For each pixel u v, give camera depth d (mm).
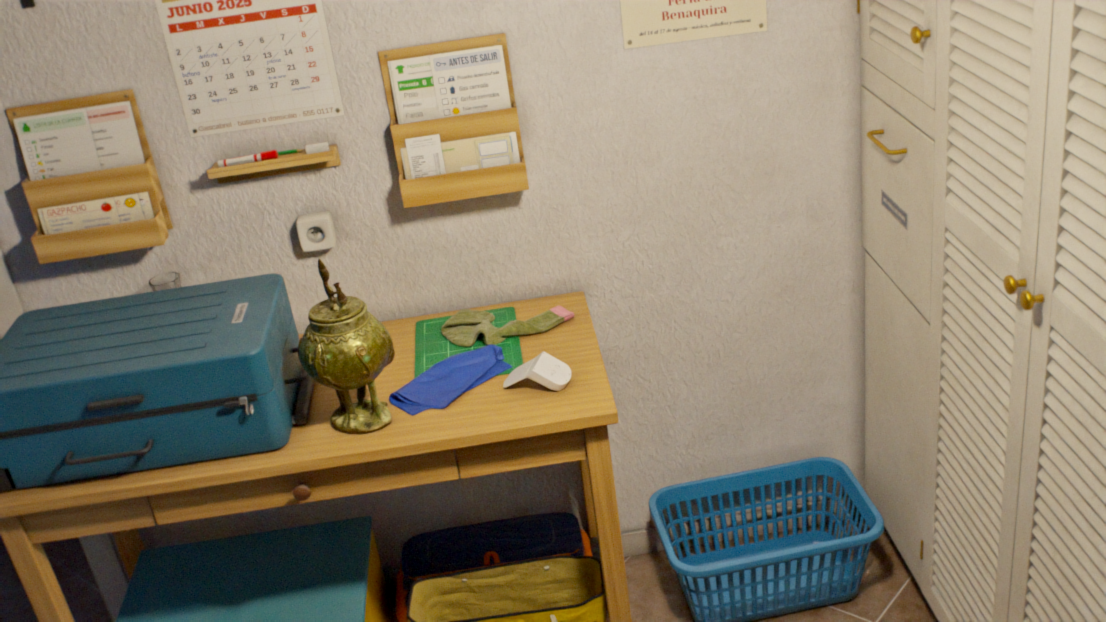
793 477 2830
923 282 2249
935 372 2260
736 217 2555
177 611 2455
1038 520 1884
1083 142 1562
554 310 2469
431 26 2296
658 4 2322
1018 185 1772
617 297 2613
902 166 2263
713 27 2355
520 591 2513
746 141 2477
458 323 2453
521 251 2537
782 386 2767
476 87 2339
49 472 2082
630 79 2388
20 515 2113
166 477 2082
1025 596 1979
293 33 2271
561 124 2416
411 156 2350
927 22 2016
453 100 2343
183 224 2426
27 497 2074
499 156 2365
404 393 2221
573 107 2402
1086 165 1564
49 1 2194
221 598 2478
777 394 2776
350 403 2141
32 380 2023
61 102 2277
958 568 2311
